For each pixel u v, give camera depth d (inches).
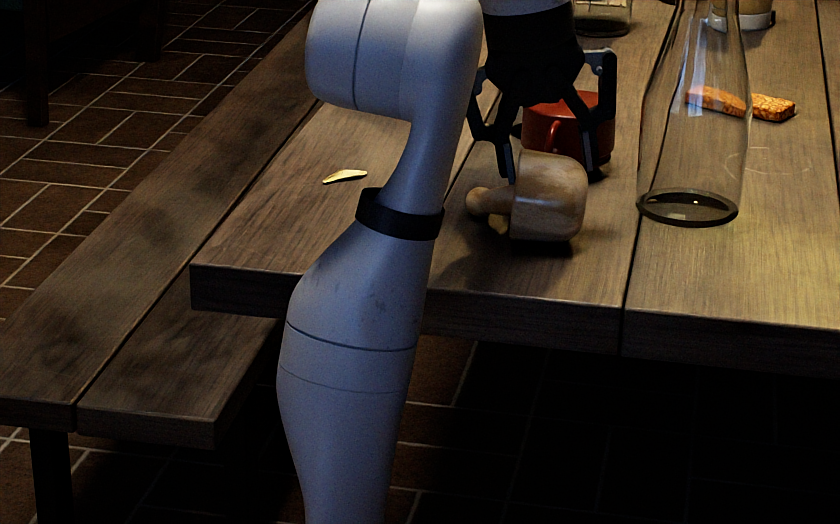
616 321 48.38
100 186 137.24
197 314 74.37
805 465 96.77
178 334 72.39
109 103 158.46
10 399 66.70
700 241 53.10
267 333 72.78
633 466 96.15
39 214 131.00
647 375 107.19
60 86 163.21
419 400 103.16
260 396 103.12
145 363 69.67
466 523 89.92
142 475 93.81
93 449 96.42
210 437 65.55
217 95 161.74
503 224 54.05
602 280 49.94
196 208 86.72
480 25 39.55
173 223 84.66
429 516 90.49
